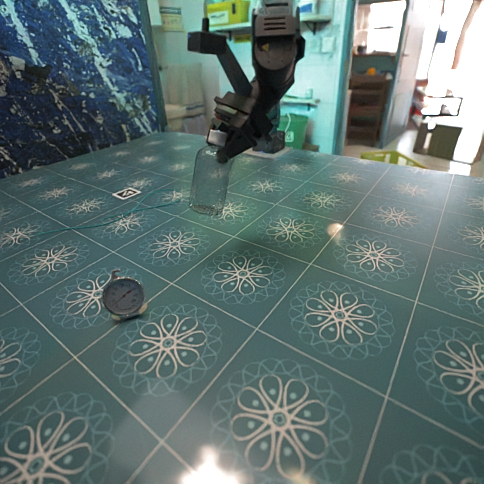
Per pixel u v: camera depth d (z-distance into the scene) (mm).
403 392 337
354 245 591
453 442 292
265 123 466
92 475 283
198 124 2500
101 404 342
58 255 611
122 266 568
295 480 273
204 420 323
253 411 328
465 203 720
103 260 588
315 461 285
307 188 838
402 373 357
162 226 693
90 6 1116
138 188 898
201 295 491
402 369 361
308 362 377
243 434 309
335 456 288
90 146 1268
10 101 1002
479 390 334
